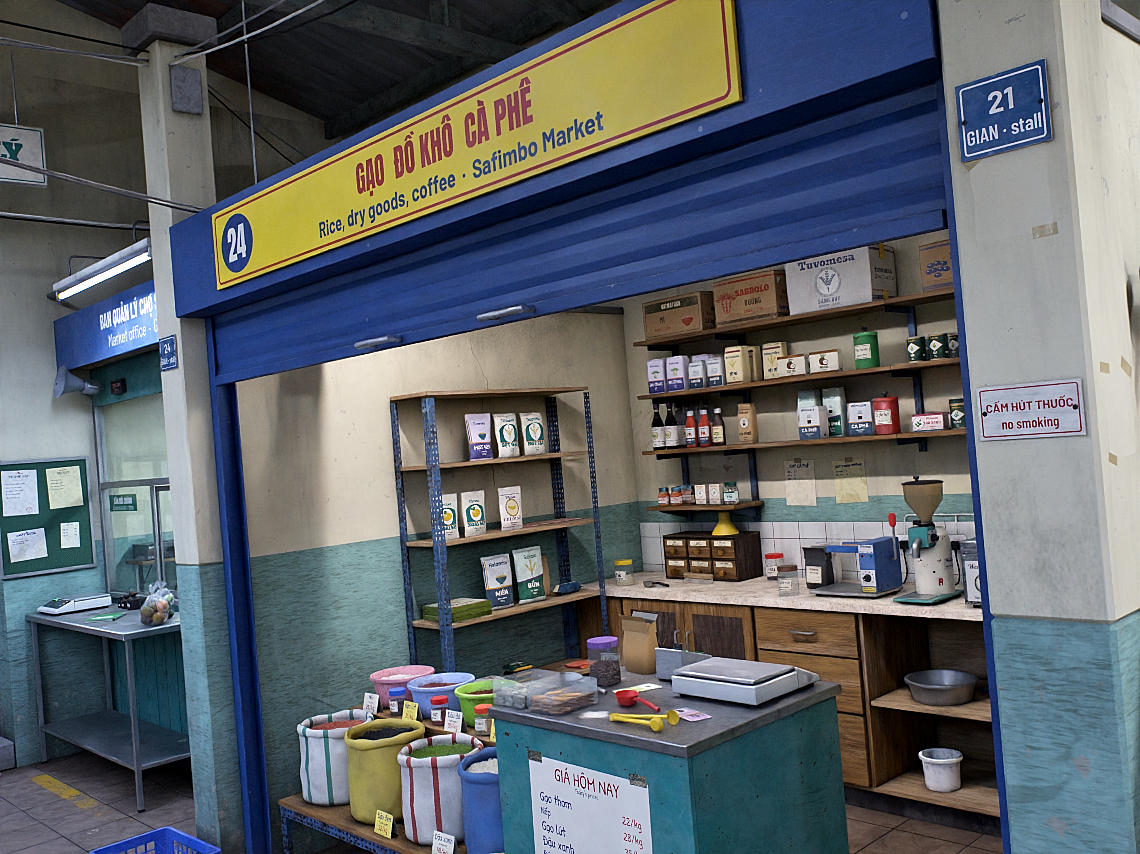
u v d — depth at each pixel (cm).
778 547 514.5
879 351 471.3
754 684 284.9
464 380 502.2
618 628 519.3
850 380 482.6
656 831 264.9
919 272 455.7
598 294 252.1
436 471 451.2
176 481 408.7
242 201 353.7
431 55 670.2
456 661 487.5
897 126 196.2
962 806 395.4
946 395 449.5
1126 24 197.6
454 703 404.0
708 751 262.1
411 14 621.3
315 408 445.1
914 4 179.4
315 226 320.7
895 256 463.4
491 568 482.0
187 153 407.9
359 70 692.6
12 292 614.8
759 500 522.8
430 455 450.3
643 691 312.8
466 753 359.8
